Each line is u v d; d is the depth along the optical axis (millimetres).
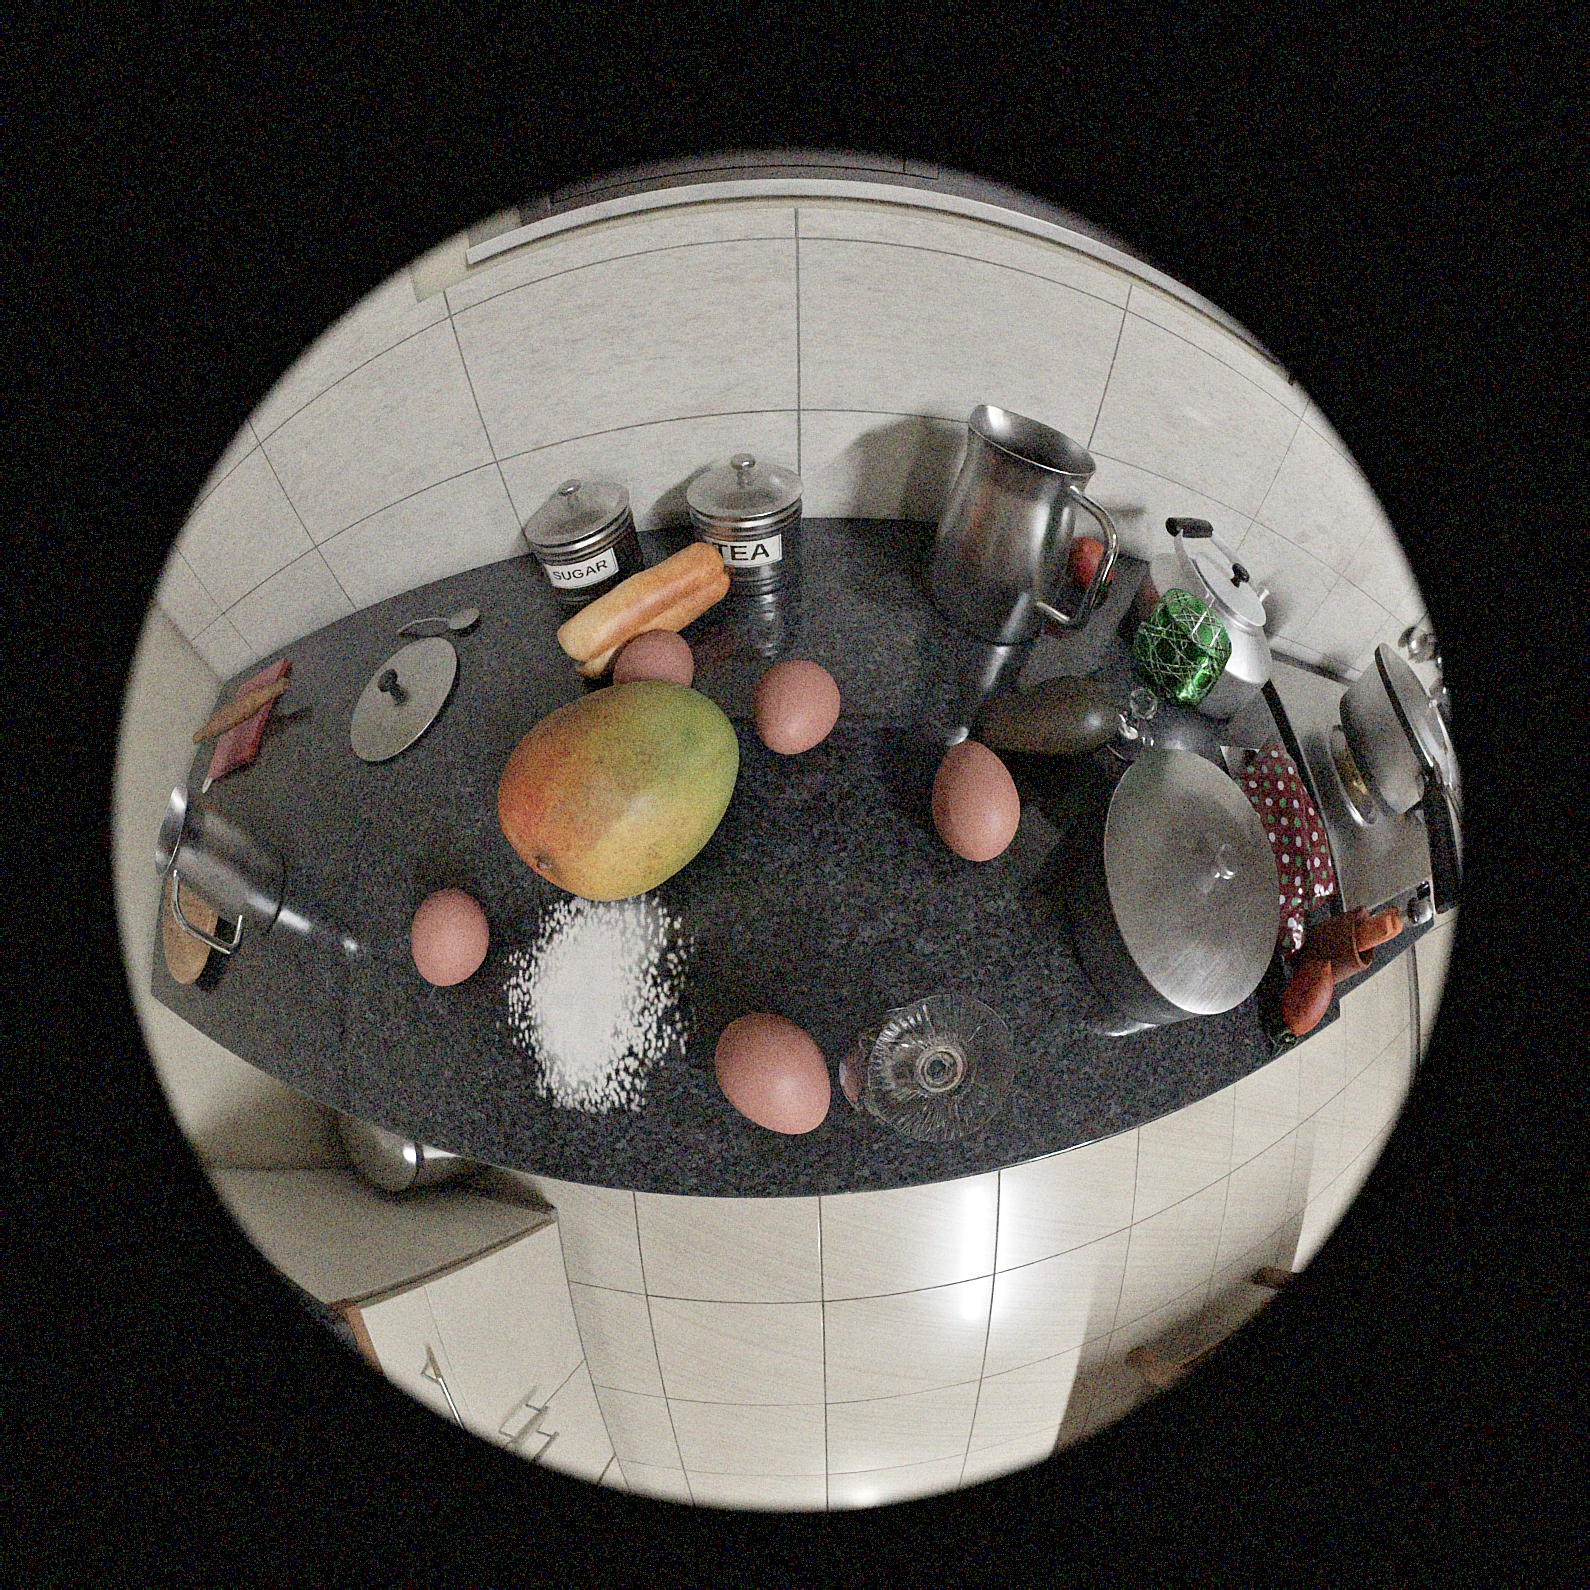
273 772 424
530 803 271
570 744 274
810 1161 298
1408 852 352
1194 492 395
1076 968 340
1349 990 383
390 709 423
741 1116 311
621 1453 569
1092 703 341
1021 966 343
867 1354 791
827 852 377
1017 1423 593
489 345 259
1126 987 297
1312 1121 863
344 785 410
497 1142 296
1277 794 346
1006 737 380
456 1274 468
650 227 183
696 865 375
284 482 279
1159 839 296
